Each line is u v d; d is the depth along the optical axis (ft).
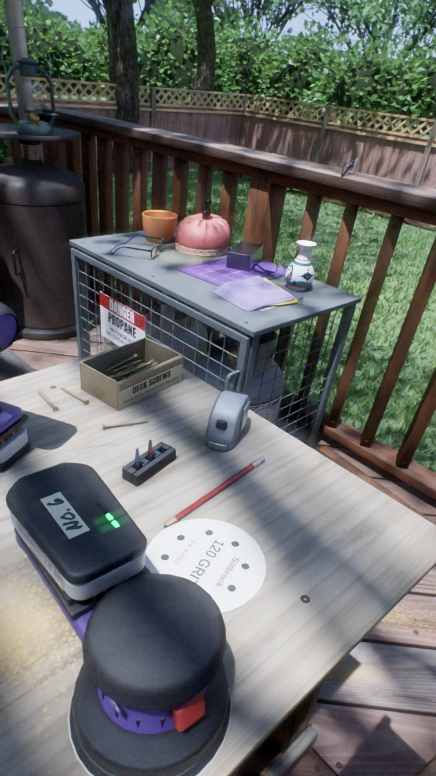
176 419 2.411
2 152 23.388
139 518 1.867
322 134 30.889
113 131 6.885
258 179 5.533
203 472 2.112
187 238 5.419
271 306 4.506
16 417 1.979
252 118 34.249
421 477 5.531
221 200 6.064
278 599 1.629
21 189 6.595
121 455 2.155
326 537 1.871
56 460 2.091
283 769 2.601
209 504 1.959
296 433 6.207
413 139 27.336
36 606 1.531
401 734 3.550
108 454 2.153
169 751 1.131
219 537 1.819
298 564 1.755
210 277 4.978
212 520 1.885
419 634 4.210
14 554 1.683
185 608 1.098
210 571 1.692
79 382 2.607
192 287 4.732
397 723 3.607
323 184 4.899
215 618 1.107
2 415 1.947
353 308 4.985
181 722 1.082
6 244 7.090
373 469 5.974
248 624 1.546
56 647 1.432
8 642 1.432
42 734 1.249
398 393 11.169
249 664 1.441
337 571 1.744
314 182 4.970
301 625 1.559
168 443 2.253
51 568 1.214
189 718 1.095
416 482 5.501
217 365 5.357
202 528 1.848
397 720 3.624
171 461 2.140
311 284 5.103
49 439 2.201
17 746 1.224
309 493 2.062
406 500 5.573
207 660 1.032
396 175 28.698
